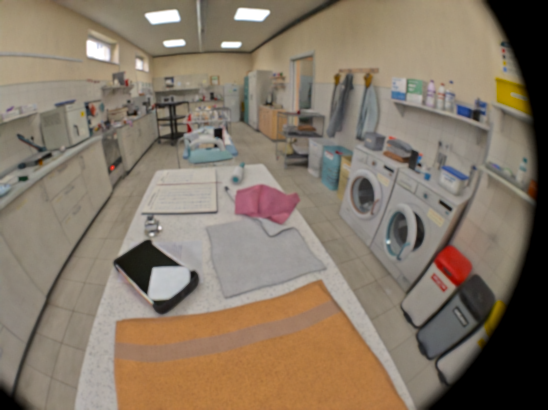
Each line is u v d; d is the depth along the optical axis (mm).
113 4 2026
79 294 1128
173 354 274
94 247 1654
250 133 5937
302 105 7891
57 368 510
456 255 601
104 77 3218
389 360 187
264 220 670
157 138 5443
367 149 1599
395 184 1231
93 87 2849
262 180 1002
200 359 269
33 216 1026
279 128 4822
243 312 371
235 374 239
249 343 301
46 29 1355
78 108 1810
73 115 1717
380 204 1392
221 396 196
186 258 541
